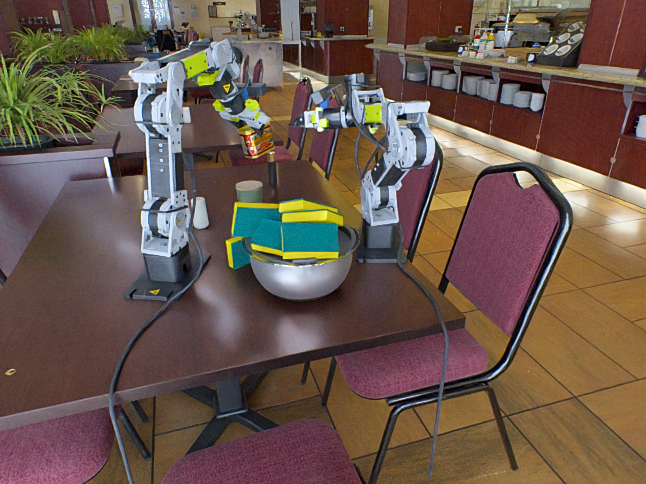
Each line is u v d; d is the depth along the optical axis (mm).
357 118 1153
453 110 5442
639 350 1996
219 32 22180
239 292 1039
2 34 5041
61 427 1047
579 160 3818
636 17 3251
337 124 1252
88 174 1813
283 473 933
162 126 960
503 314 1276
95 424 1063
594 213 3360
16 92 1707
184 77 1009
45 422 1059
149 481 1452
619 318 2205
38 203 1803
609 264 2677
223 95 1193
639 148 3312
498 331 2119
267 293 1034
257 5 15875
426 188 1649
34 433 1033
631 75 3295
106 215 1451
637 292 2408
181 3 21784
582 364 1918
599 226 3154
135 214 1457
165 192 1028
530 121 4283
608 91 3482
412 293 1029
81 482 990
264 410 1705
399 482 1440
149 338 893
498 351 1993
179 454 1539
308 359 864
